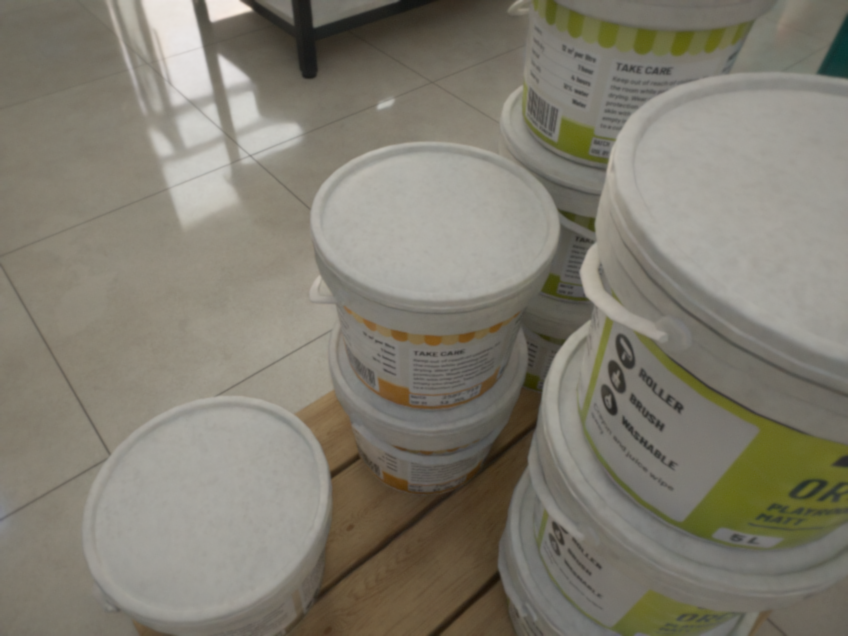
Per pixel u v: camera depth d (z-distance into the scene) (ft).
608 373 1.218
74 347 3.853
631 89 1.892
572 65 1.925
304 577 1.992
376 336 1.974
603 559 1.490
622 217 0.979
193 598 1.835
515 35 6.767
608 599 1.617
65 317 4.011
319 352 3.866
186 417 2.248
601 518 1.326
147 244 4.476
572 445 1.454
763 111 1.157
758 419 0.945
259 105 5.730
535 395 3.114
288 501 2.033
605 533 1.339
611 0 1.698
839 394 0.803
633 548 1.299
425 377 2.074
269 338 3.931
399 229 1.921
